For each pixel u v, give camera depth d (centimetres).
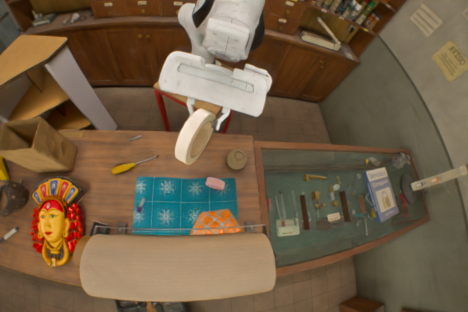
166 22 115.1
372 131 150.5
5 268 77.9
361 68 157.9
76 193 52.1
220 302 121.7
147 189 62.2
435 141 90.1
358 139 168.5
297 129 208.3
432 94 89.6
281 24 131.2
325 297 137.0
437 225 82.6
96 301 98.3
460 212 67.4
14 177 48.1
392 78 123.7
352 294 141.6
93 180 58.4
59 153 49.5
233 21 24.7
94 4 92.9
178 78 28.9
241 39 22.2
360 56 156.9
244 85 30.6
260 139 191.0
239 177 72.2
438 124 87.2
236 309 121.4
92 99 113.8
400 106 119.0
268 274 31.5
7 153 34.2
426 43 86.0
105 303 99.9
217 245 34.2
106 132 66.9
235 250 33.5
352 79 172.3
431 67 86.7
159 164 67.1
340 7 114.3
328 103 215.6
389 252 119.0
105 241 29.8
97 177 59.3
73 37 107.8
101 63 141.4
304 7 115.3
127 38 123.9
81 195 54.0
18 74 55.3
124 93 177.9
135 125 166.4
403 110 116.4
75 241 46.1
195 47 68.8
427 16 78.0
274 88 200.8
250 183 72.2
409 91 109.0
